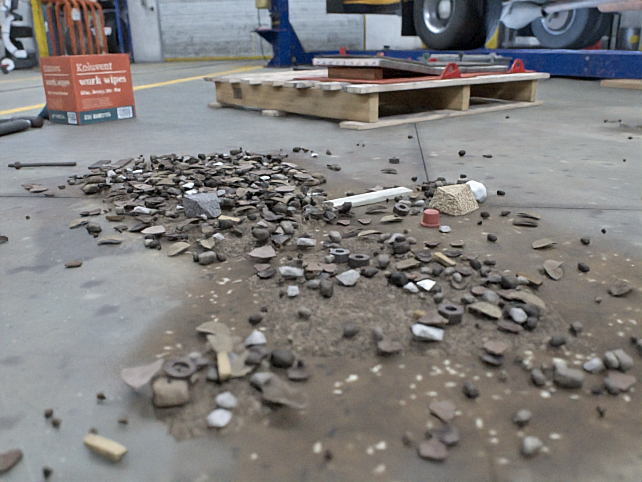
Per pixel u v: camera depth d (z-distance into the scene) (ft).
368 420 1.199
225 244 2.228
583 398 1.251
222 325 1.562
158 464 1.079
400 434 1.153
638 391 1.269
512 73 7.100
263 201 2.818
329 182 3.291
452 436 1.125
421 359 1.428
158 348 1.502
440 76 6.265
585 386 1.296
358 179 3.352
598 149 4.202
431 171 3.531
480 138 4.736
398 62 5.755
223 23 36.079
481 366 1.390
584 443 1.108
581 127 5.315
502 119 5.914
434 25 16.696
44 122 6.470
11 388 1.326
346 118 5.607
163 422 1.202
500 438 1.132
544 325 1.557
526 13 17.213
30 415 1.226
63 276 1.994
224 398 1.212
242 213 2.628
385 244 2.223
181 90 10.859
